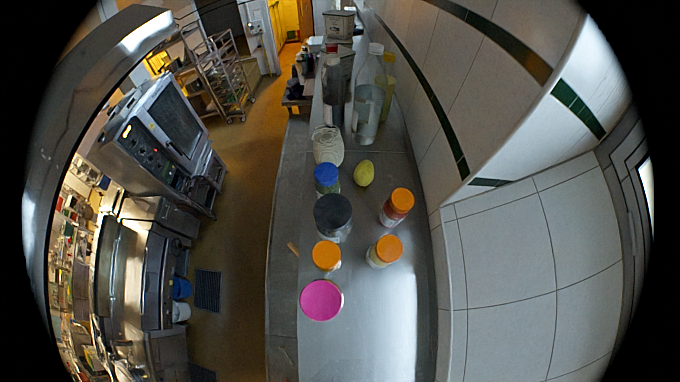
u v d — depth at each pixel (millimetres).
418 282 449
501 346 215
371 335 400
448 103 335
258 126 2921
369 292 443
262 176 2528
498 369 194
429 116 433
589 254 124
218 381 1425
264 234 2213
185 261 1914
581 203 158
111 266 1056
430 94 407
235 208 2343
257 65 3224
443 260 389
